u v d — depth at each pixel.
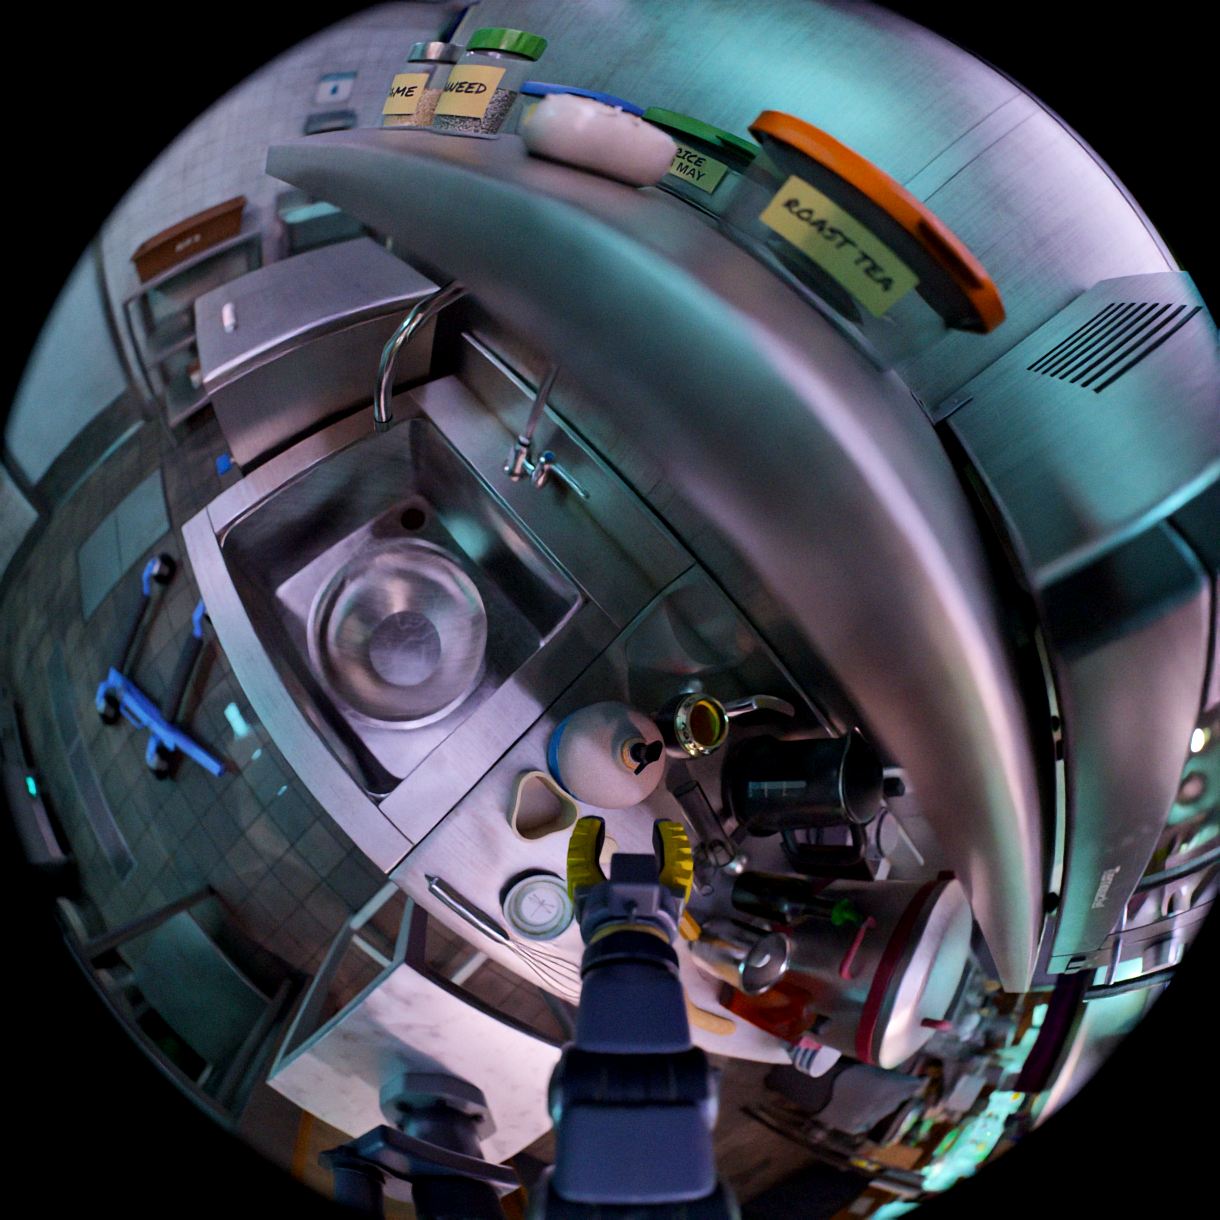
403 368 0.505
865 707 0.067
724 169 0.120
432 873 0.339
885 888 0.427
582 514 0.624
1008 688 0.054
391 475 0.625
